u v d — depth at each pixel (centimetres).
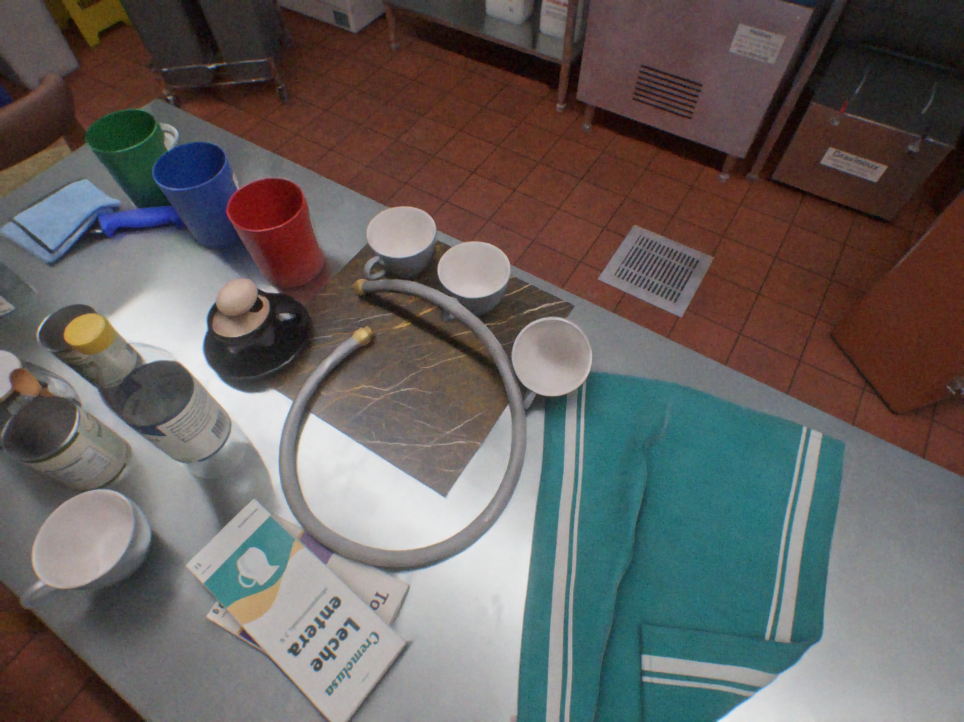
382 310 80.8
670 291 196.2
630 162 232.9
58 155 157.1
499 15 247.1
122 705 131.5
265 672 56.8
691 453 69.0
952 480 67.1
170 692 56.0
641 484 65.2
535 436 70.5
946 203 210.5
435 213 217.8
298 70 270.4
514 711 54.9
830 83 199.4
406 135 243.4
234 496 66.6
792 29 170.8
